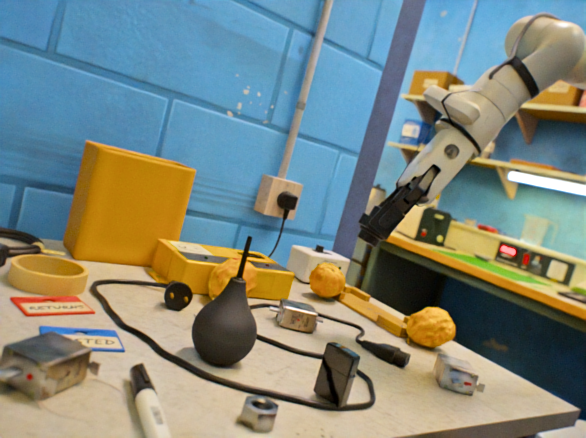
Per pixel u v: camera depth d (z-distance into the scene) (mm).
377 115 1197
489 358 2851
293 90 1042
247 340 537
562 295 2002
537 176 2558
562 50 680
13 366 401
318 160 1120
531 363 2665
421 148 3134
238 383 505
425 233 2649
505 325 2807
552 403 731
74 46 801
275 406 457
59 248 812
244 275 741
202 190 982
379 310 967
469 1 3329
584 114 2450
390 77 1191
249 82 984
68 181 844
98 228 782
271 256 1113
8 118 775
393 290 2935
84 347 436
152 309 659
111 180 776
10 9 743
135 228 815
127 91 863
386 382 634
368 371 654
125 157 779
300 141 1082
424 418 561
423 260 2482
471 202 3092
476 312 2956
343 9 1063
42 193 826
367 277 2748
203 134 956
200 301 745
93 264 778
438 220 2652
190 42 902
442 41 3456
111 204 785
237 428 436
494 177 2996
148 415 390
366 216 727
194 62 914
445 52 3421
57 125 815
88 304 617
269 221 1086
